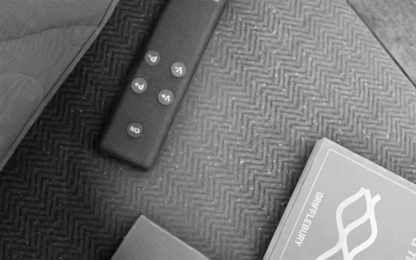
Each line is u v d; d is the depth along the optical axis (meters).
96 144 0.408
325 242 0.433
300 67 0.477
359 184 0.451
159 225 0.416
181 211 0.423
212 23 0.433
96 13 0.355
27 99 0.328
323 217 0.436
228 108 0.450
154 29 0.415
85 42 0.357
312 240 0.429
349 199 0.446
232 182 0.441
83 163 0.404
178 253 0.394
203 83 0.447
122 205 0.408
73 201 0.396
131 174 0.415
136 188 0.414
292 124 0.467
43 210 0.386
